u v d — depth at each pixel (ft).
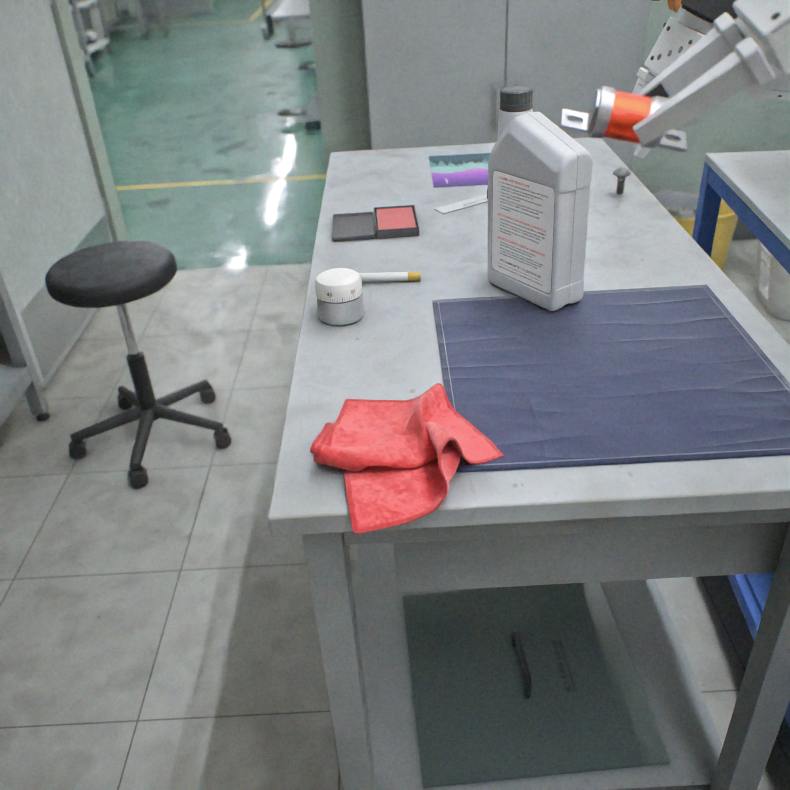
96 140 10.122
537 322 3.301
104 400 8.211
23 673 5.319
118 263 6.569
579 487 2.401
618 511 2.375
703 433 2.590
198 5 35.832
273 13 15.544
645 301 3.412
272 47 26.932
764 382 2.827
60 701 5.116
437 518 2.374
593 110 2.024
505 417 2.727
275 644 5.416
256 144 16.434
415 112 8.428
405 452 2.527
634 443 2.564
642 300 3.422
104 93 21.757
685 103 1.901
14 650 5.489
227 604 5.746
